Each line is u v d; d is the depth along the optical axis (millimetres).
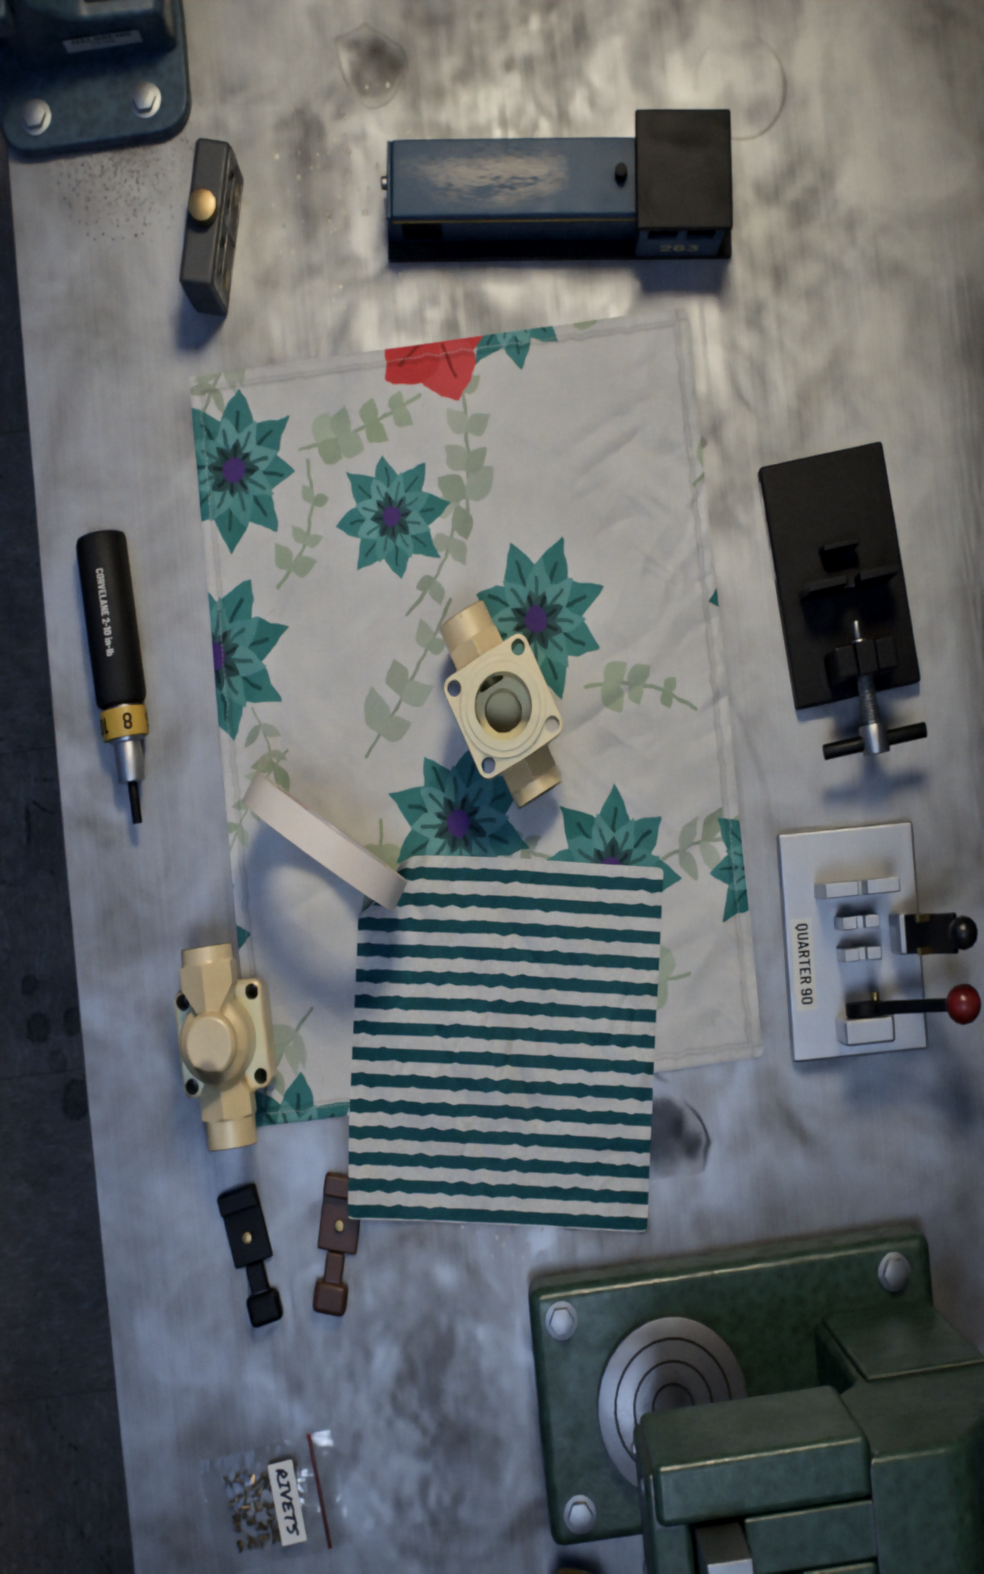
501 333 1271
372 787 1264
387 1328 1256
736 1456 932
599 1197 1256
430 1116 1257
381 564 1267
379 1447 1254
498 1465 1253
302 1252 1257
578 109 1277
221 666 1266
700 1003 1259
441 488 1269
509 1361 1255
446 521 1268
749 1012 1259
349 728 1265
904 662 1253
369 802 1263
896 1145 1258
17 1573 2143
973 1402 987
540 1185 1256
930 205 1275
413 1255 1257
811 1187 1258
